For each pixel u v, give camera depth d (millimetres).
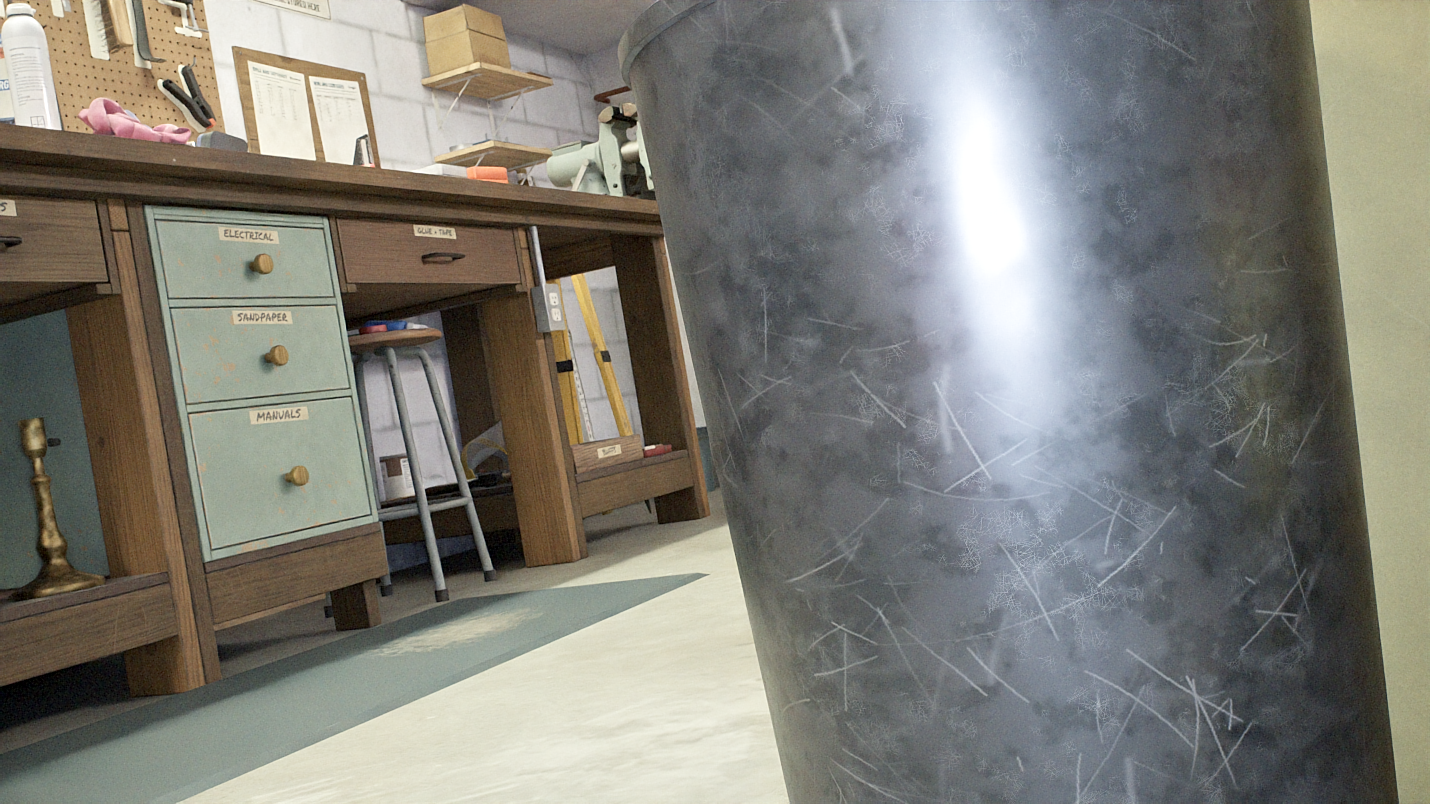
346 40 4211
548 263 4247
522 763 1437
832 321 613
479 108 4799
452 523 3609
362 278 2867
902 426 602
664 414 4075
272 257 2645
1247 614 596
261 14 3895
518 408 3452
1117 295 580
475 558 4010
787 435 641
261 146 3799
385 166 4289
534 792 1314
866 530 619
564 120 5304
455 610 2770
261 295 2604
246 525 2485
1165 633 588
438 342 4395
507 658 2109
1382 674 667
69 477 2513
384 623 2829
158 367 2360
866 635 628
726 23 623
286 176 2563
